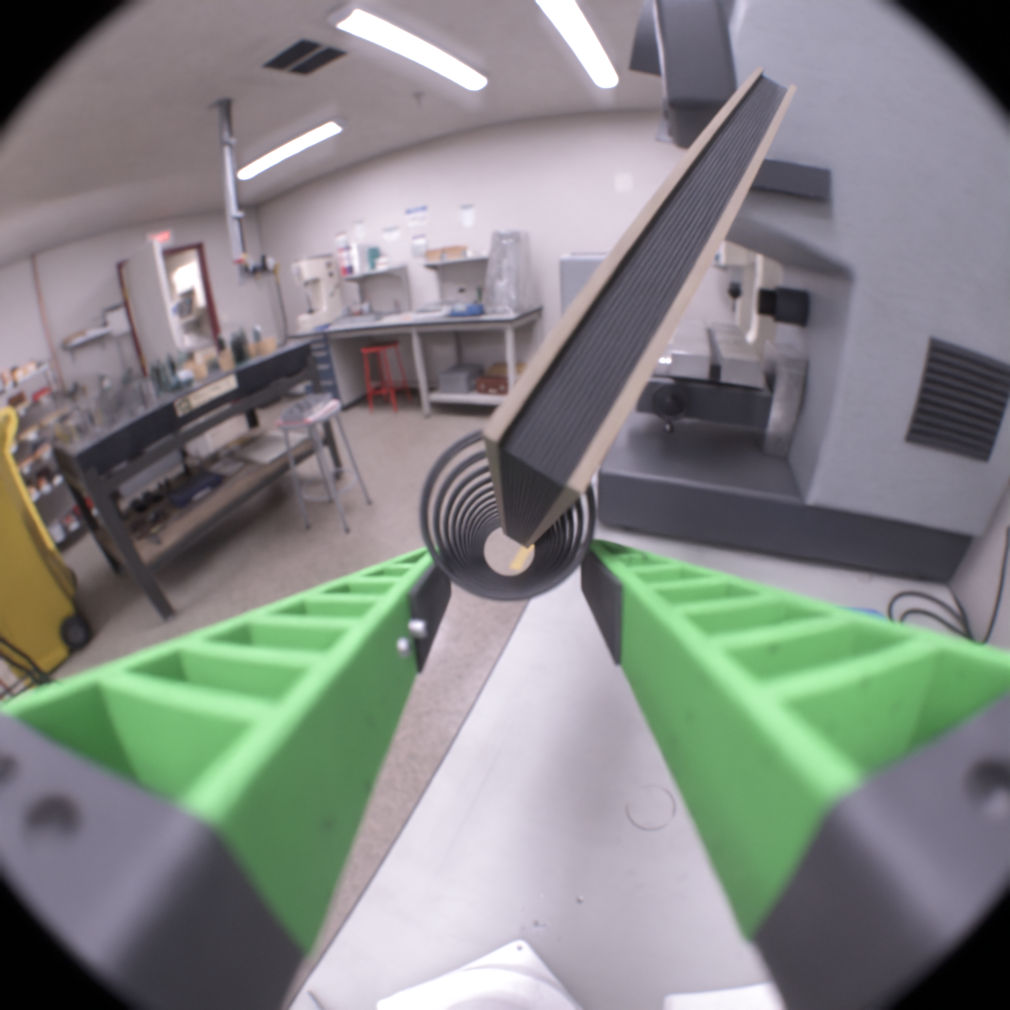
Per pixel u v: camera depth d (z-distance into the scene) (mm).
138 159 1370
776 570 577
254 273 1836
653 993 170
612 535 690
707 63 183
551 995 149
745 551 623
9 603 1061
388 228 3487
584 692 449
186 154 1657
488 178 2932
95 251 2245
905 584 499
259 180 2856
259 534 2283
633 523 662
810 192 298
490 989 155
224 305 3880
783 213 338
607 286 68
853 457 443
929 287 292
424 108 2109
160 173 1743
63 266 1988
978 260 235
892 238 288
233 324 4069
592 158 2567
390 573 77
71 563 2089
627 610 59
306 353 2300
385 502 2488
